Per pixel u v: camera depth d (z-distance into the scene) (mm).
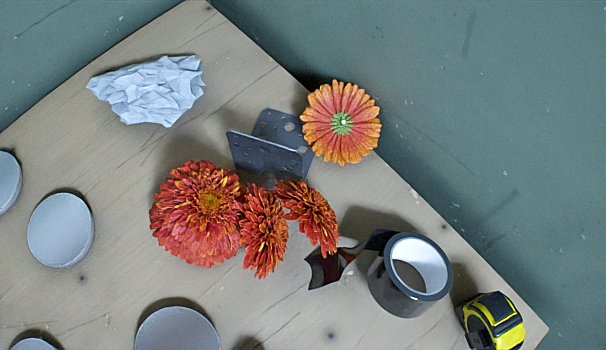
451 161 534
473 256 544
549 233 452
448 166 546
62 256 522
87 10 626
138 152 608
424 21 419
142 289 527
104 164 600
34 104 672
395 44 480
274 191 497
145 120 602
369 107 588
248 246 458
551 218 436
